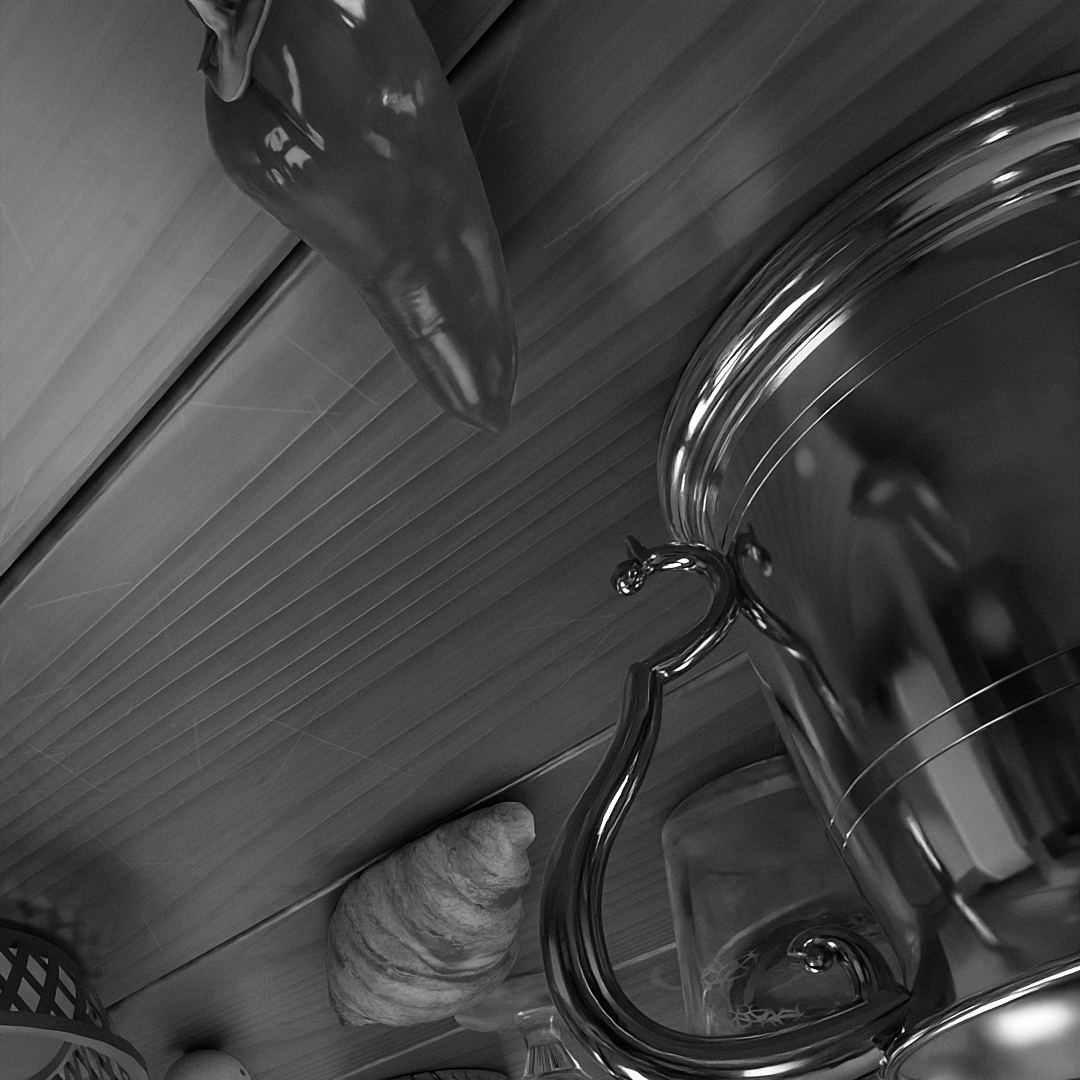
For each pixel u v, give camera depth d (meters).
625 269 0.190
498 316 0.174
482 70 0.161
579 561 0.252
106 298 0.185
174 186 0.171
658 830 0.372
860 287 0.182
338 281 0.187
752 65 0.164
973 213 0.174
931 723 0.170
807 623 0.190
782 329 0.192
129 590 0.245
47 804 0.320
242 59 0.136
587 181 0.177
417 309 0.170
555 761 0.328
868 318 0.182
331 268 0.185
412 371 0.203
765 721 0.319
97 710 0.283
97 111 0.161
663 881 0.408
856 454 0.181
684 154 0.175
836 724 0.187
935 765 0.170
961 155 0.172
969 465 0.168
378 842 0.360
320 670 0.277
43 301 0.185
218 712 0.288
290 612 0.257
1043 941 0.154
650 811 0.360
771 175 0.179
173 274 0.183
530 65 0.161
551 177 0.175
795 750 0.203
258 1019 0.497
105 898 0.376
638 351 0.205
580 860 0.202
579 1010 0.194
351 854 0.365
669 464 0.219
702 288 0.195
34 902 0.374
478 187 0.162
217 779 0.317
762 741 0.329
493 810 0.336
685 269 0.192
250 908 0.394
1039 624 0.160
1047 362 0.164
